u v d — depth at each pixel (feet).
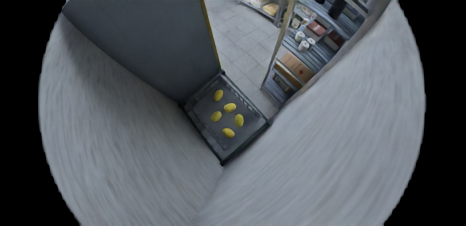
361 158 0.208
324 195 0.227
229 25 7.571
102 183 0.310
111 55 1.019
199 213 0.759
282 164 0.641
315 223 0.167
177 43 1.672
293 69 3.863
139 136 0.864
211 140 2.634
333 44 2.700
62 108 0.252
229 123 2.681
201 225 0.529
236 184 0.917
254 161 1.200
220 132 2.635
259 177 0.722
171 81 2.221
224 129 2.490
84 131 0.368
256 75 6.296
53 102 0.188
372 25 0.844
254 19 7.656
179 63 2.025
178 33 1.545
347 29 1.502
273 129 2.144
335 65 1.787
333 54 2.825
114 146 0.544
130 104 1.019
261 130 2.633
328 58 2.788
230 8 8.235
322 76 2.295
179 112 2.583
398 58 0.203
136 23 1.004
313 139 0.584
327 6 1.707
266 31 7.229
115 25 0.822
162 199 0.595
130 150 0.663
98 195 0.245
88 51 0.632
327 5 1.717
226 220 0.454
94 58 0.710
